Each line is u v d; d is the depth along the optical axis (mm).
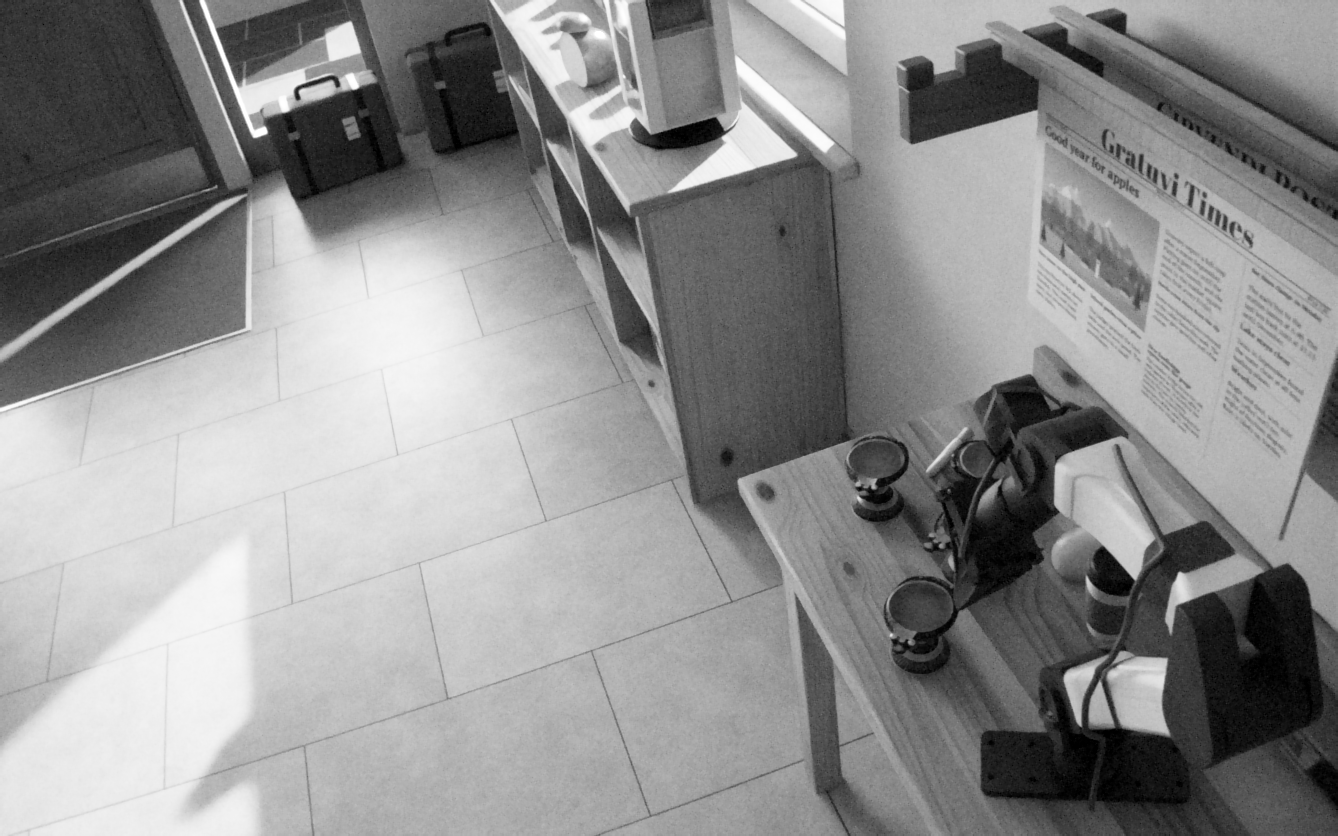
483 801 1930
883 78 1680
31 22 3621
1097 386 1360
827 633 1205
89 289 3709
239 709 2171
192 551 2568
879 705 1120
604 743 1991
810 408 2377
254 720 2144
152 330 3407
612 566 2333
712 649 2122
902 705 1116
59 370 3315
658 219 1986
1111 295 1001
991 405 947
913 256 1797
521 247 3435
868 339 2137
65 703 2243
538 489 2556
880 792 1825
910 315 1891
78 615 2452
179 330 3377
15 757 2142
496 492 2570
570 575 2331
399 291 3347
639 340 2806
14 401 3219
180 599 2446
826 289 2198
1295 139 798
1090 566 1086
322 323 3276
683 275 2074
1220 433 900
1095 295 1029
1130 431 1299
